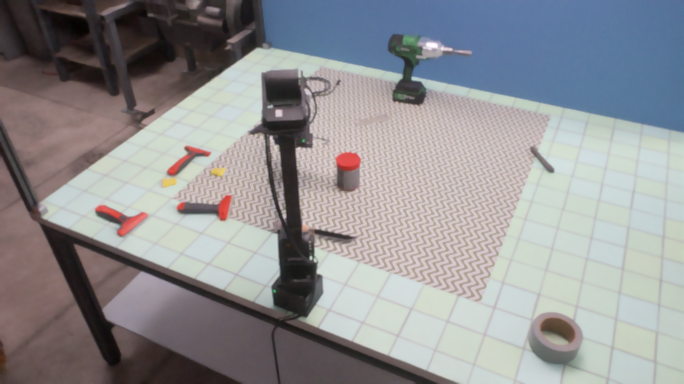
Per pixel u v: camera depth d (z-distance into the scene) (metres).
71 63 4.217
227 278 1.445
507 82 2.133
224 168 1.808
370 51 2.321
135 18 4.220
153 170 1.816
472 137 1.942
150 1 3.212
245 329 1.983
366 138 1.945
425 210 1.643
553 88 2.066
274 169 1.810
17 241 2.698
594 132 1.959
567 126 1.992
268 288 1.416
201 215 1.639
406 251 1.511
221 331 1.977
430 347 1.272
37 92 3.868
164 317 2.029
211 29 3.062
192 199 1.696
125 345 2.221
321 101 2.150
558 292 1.393
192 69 4.047
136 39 4.006
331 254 1.508
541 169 1.794
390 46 2.004
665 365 1.226
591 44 1.917
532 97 2.123
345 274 1.450
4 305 2.387
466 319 1.332
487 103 2.123
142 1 3.357
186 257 1.506
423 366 1.233
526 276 1.437
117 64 3.435
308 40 2.426
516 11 1.965
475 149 1.885
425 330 1.309
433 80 2.269
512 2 1.954
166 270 1.489
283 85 1.073
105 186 1.754
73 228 1.602
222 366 1.865
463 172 1.785
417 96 2.092
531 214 1.624
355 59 2.376
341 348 1.348
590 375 1.210
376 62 2.339
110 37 3.322
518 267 1.462
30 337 2.256
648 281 1.418
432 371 1.223
